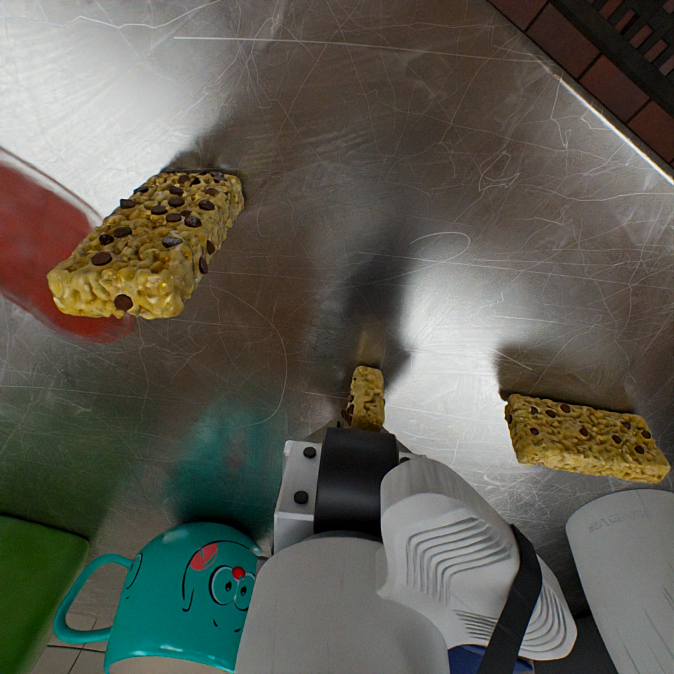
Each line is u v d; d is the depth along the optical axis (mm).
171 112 180
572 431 241
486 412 275
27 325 261
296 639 132
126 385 286
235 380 276
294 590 148
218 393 284
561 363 246
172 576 318
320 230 208
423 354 250
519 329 234
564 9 865
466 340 241
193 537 345
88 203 208
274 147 186
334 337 248
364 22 156
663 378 247
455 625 149
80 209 210
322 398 280
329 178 192
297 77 169
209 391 284
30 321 259
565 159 179
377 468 180
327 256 216
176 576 317
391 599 144
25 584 389
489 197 192
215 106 178
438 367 255
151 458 336
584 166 180
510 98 167
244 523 386
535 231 200
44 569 400
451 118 174
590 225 196
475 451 299
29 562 399
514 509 340
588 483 313
